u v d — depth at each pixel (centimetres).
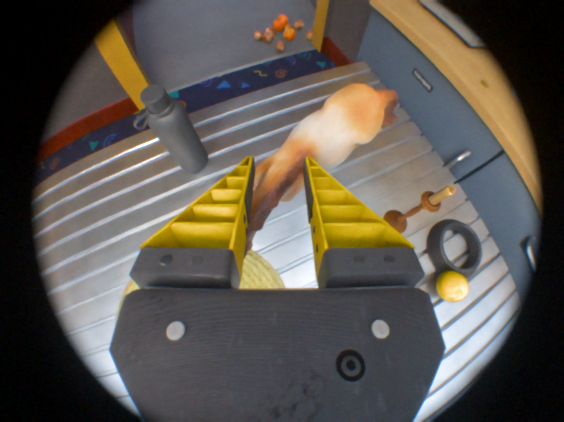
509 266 55.2
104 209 48.7
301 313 6.8
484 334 42.7
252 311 6.8
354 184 54.7
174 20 189.2
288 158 16.6
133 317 6.5
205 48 174.5
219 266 8.2
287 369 5.7
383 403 5.0
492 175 52.5
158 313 6.6
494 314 44.2
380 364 5.8
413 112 69.5
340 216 11.6
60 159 135.9
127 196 50.0
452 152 61.9
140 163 53.0
